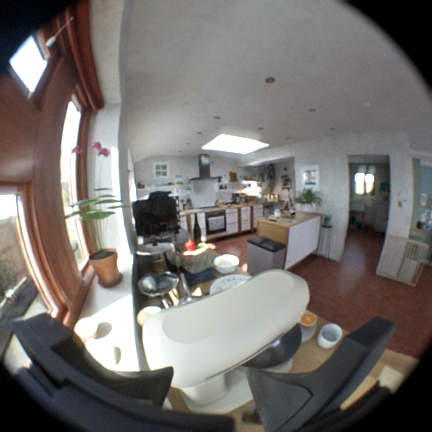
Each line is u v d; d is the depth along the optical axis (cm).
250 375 6.6
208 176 389.3
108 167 65.9
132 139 172.7
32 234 18.2
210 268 95.3
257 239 214.0
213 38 42.8
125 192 103.4
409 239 72.2
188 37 39.7
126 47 29.9
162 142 246.4
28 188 16.6
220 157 424.8
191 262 98.1
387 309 61.8
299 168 269.2
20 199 14.5
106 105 56.5
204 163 378.4
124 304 38.9
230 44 48.0
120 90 50.1
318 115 127.1
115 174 68.6
